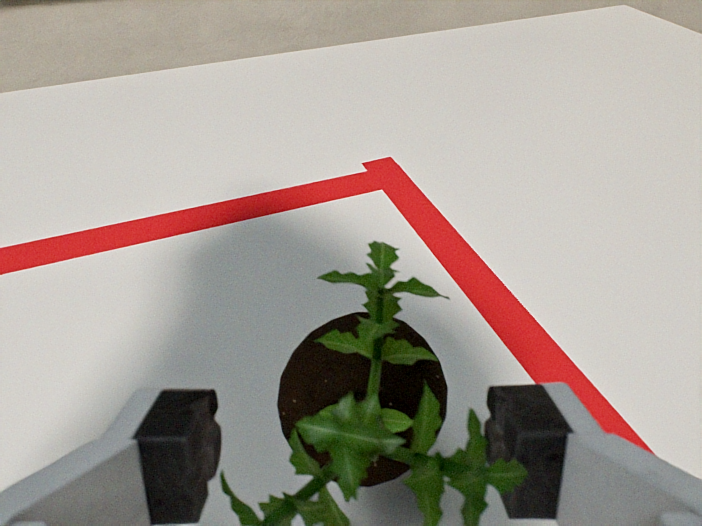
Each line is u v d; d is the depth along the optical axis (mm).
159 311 347
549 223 427
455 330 339
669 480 68
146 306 350
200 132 534
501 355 324
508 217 433
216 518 248
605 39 767
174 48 757
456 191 460
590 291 368
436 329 339
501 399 90
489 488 261
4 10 650
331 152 508
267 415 290
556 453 81
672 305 359
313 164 490
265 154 503
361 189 460
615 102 604
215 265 382
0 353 319
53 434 279
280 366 315
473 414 75
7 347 323
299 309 351
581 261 392
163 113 564
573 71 673
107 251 392
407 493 259
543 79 651
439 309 353
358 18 835
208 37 765
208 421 92
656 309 356
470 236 413
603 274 382
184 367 313
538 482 83
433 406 84
